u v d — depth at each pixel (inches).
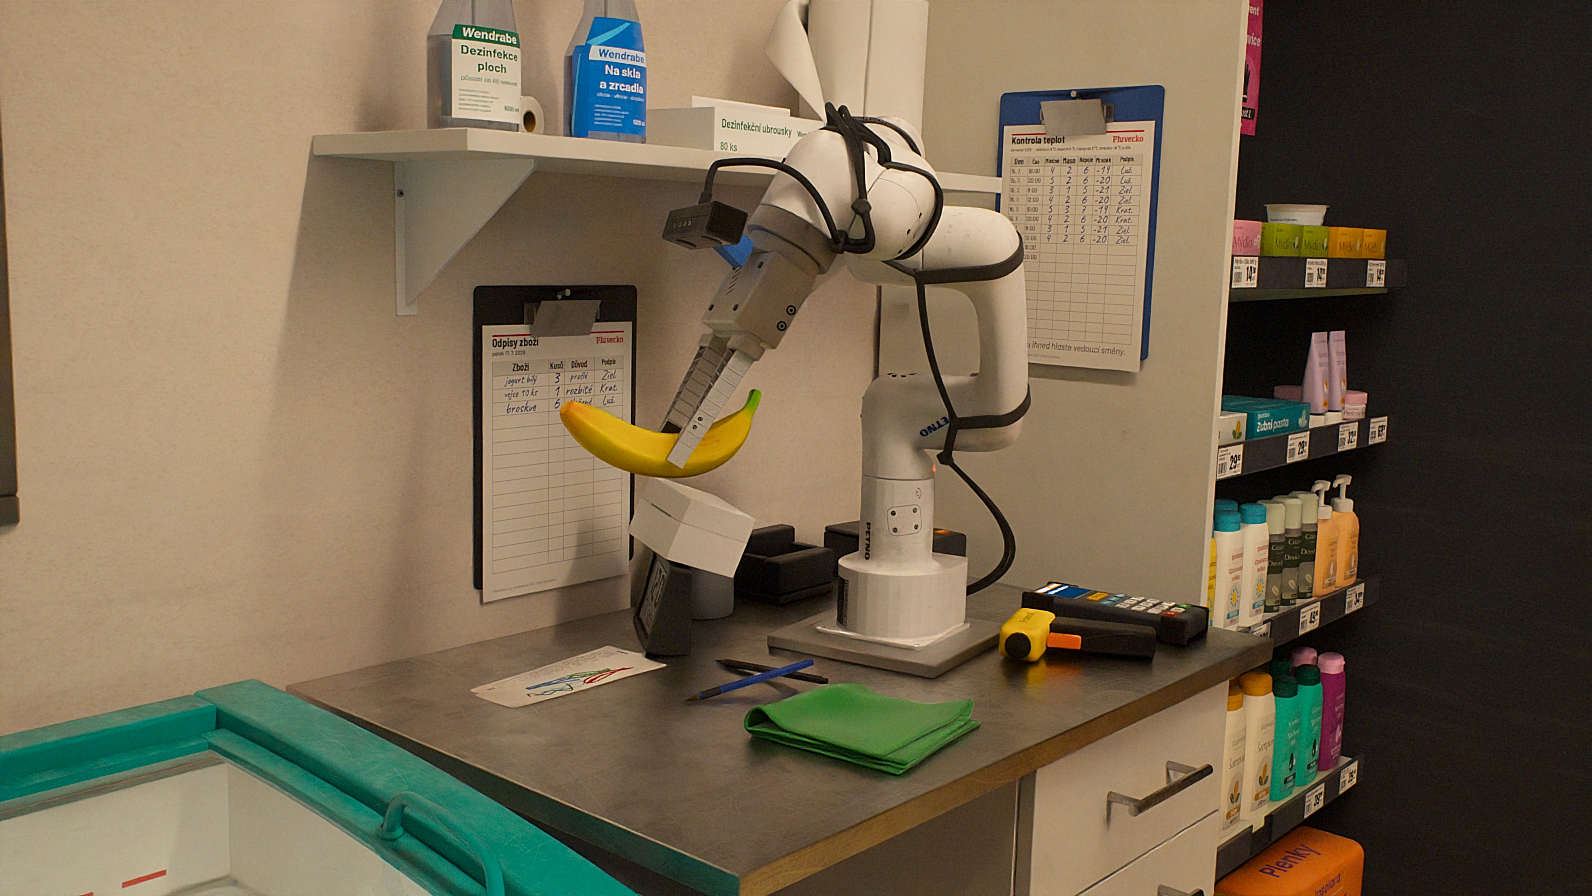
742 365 45.89
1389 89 90.52
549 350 62.95
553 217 62.56
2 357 46.07
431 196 55.64
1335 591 86.96
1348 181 92.67
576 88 56.27
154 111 49.27
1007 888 55.57
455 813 43.02
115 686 50.53
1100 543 71.87
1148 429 69.62
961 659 60.27
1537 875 88.83
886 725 51.16
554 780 46.20
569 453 64.45
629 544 67.88
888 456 60.87
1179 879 64.93
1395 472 92.32
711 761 48.29
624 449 45.20
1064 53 70.82
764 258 46.54
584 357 64.47
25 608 47.97
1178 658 62.20
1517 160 86.08
